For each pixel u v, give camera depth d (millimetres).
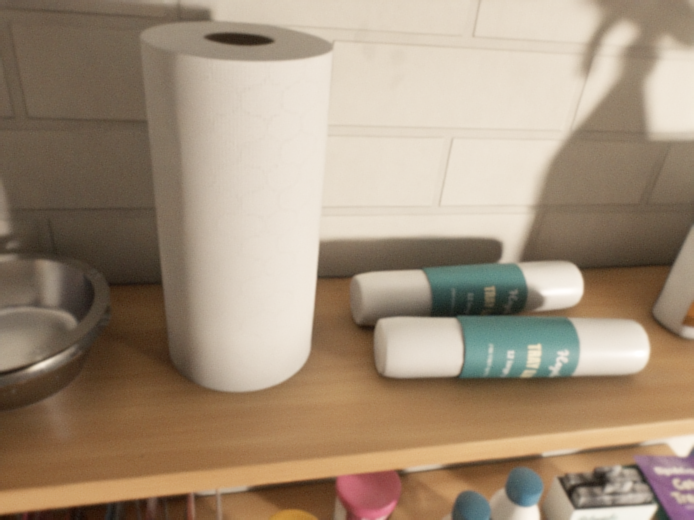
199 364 391
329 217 505
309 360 434
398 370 405
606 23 460
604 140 519
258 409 387
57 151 428
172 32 325
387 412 395
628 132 519
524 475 581
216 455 351
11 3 372
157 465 341
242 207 323
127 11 388
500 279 481
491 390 423
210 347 379
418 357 402
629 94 499
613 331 429
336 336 462
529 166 518
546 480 733
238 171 311
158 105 307
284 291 368
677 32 476
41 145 423
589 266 599
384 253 538
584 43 465
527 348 413
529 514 578
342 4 413
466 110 476
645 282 581
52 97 407
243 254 340
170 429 365
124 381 398
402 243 536
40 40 387
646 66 487
